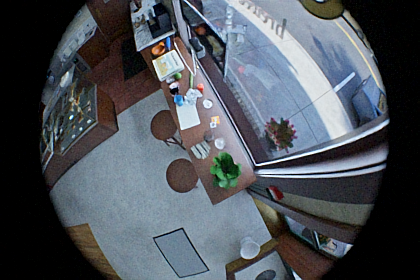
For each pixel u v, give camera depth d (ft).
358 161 0.697
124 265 4.827
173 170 4.436
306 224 1.639
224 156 2.936
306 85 7.791
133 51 8.820
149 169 6.590
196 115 3.919
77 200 5.844
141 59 8.507
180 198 6.222
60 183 6.021
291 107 7.369
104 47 8.110
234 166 2.810
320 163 1.382
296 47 8.764
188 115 3.923
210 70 5.619
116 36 9.290
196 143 3.715
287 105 7.402
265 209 5.978
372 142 0.595
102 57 8.438
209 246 5.542
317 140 6.824
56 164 4.780
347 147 0.950
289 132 5.155
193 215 5.999
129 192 6.250
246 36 8.910
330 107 7.384
